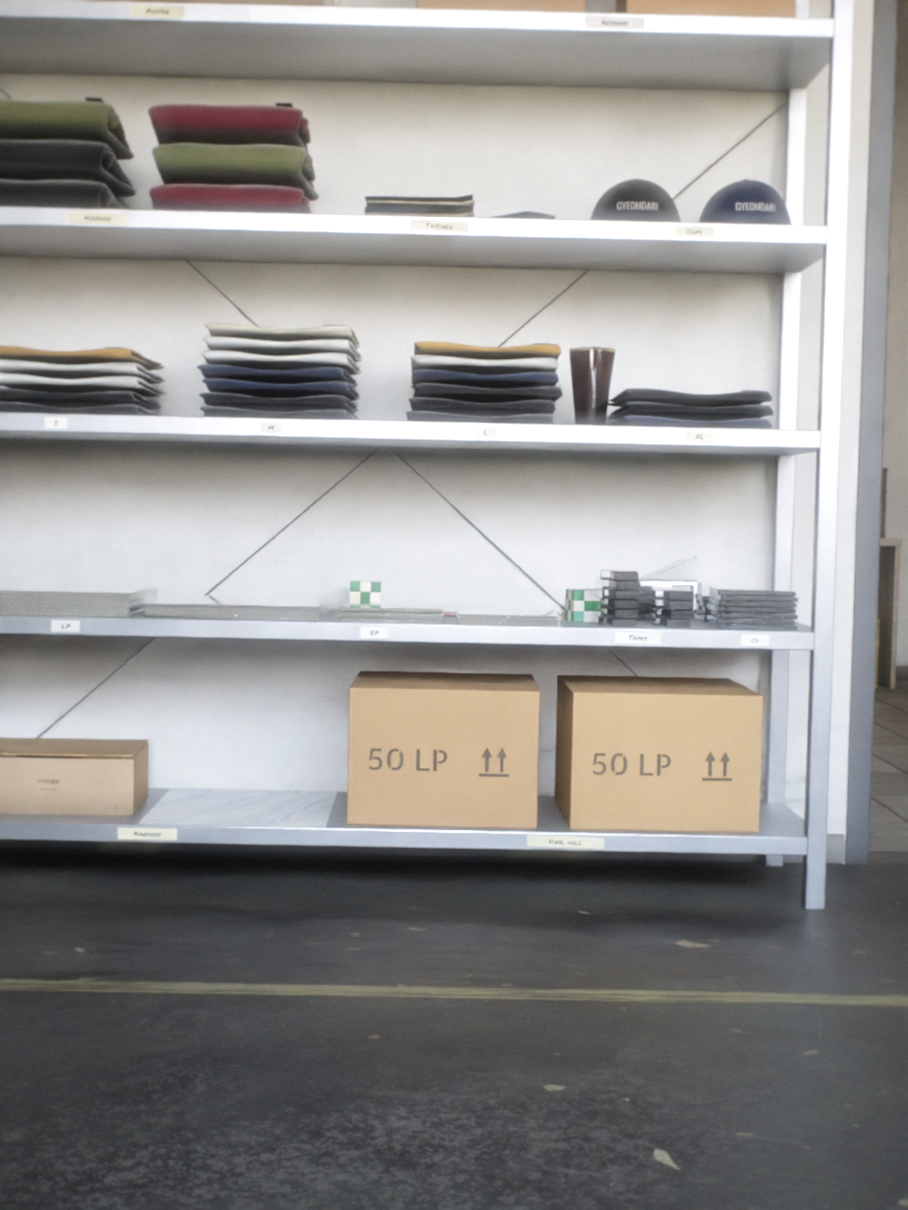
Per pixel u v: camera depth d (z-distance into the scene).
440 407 3.283
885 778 4.953
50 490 3.659
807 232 3.216
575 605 3.408
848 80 3.200
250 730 3.691
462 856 3.710
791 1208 1.865
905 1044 2.454
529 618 3.281
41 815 3.336
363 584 3.566
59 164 3.220
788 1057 2.384
